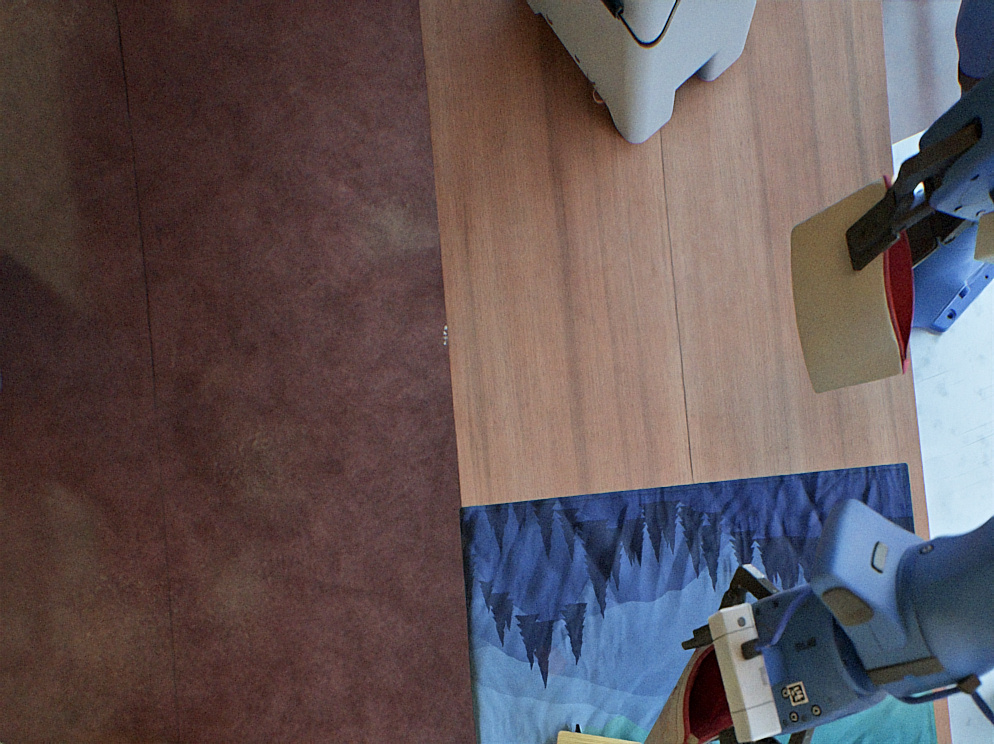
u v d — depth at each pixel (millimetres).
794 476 936
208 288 2043
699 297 946
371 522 2016
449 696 1996
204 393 2031
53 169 2056
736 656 509
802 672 525
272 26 2073
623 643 927
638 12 778
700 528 933
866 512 453
